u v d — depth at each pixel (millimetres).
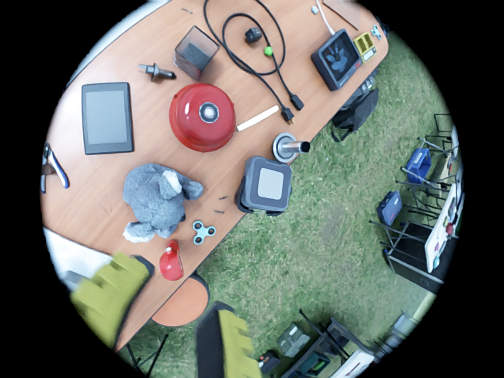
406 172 2289
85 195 414
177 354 1433
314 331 2139
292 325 1888
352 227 1999
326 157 1654
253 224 1482
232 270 1486
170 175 326
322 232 1817
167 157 479
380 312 2870
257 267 1580
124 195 409
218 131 447
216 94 428
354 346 2781
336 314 2254
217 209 561
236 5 463
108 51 370
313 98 622
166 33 415
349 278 2187
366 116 1412
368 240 2189
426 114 2319
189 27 432
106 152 411
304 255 1778
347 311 2355
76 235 418
